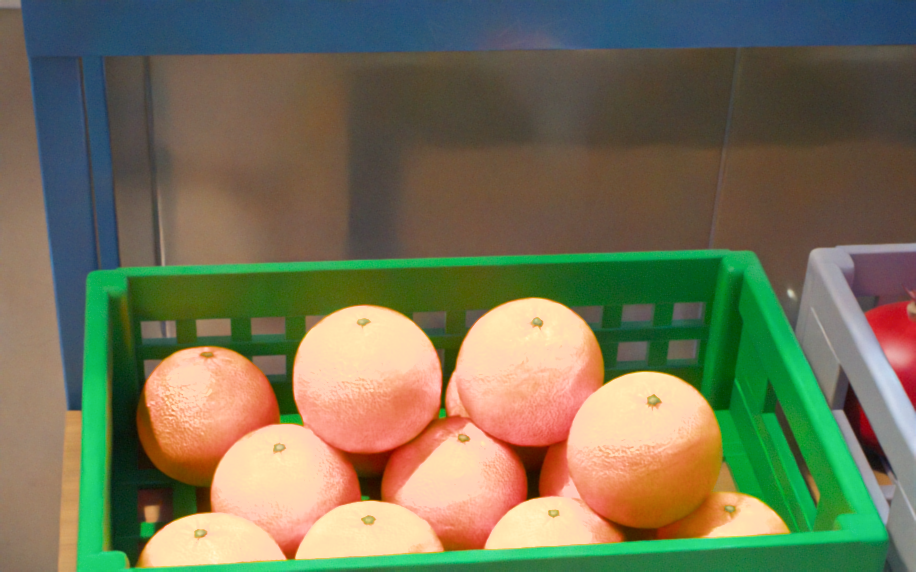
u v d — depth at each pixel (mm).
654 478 873
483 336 926
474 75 1299
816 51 1324
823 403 935
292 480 915
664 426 872
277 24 942
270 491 914
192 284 1000
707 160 1369
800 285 1450
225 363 978
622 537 907
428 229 1371
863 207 1413
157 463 985
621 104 1329
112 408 1026
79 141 971
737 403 1070
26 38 928
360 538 875
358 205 1350
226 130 1298
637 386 886
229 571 815
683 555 845
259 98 1286
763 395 1019
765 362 998
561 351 917
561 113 1327
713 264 1040
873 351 973
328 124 1306
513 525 898
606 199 1377
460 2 949
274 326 1405
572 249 1400
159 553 867
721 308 1044
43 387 1409
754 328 1015
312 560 823
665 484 875
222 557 860
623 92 1324
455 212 1365
